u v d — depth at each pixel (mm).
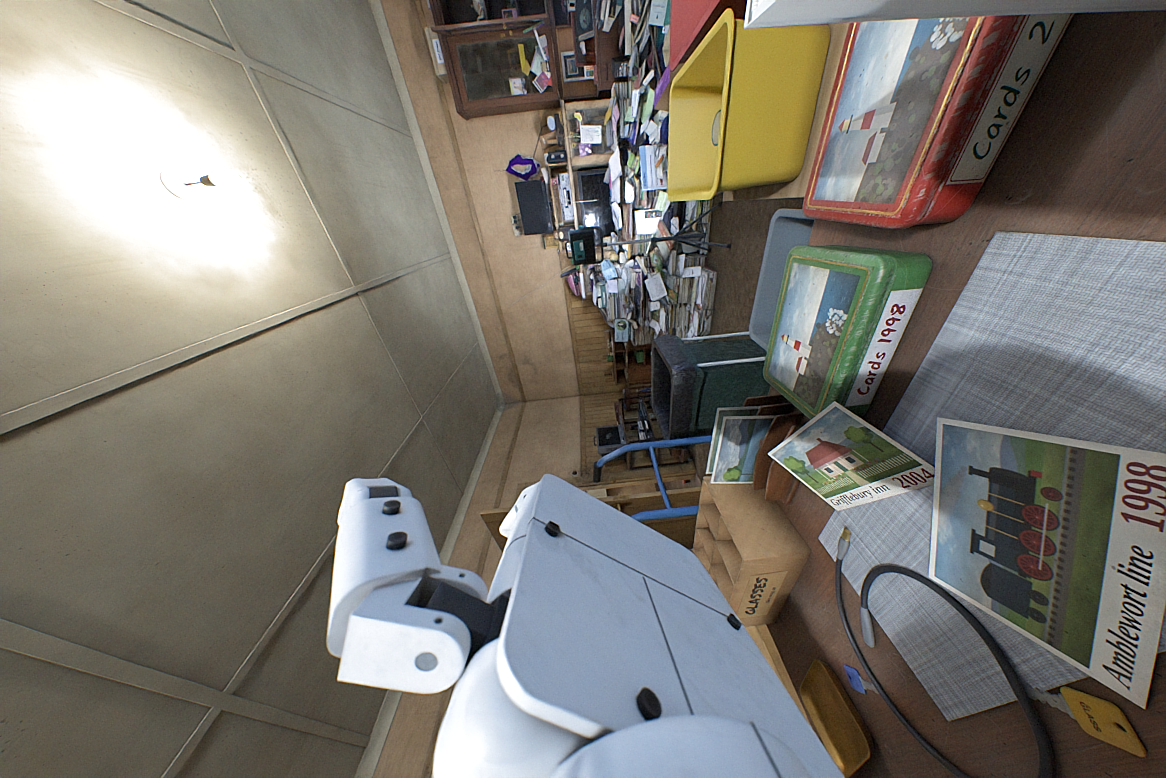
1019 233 175
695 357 1178
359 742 1640
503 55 2694
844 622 351
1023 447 181
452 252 3603
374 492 83
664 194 2489
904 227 206
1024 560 185
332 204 1893
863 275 237
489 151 3113
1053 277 164
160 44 1102
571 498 107
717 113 775
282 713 1286
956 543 222
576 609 58
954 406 222
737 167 609
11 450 739
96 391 887
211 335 1203
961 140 172
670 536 2475
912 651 271
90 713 806
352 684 1658
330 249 1850
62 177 856
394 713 1848
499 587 66
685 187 934
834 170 251
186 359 1111
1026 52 150
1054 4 111
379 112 2453
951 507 224
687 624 74
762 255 1670
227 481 1207
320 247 1777
